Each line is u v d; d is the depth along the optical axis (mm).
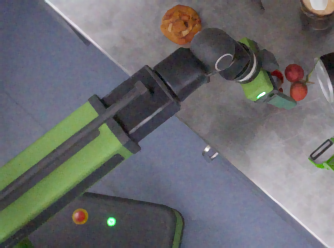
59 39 2449
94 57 2429
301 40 1481
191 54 1074
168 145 2349
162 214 2027
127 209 2032
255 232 2274
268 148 1428
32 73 2422
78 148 1015
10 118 2386
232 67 1110
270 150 1427
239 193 2305
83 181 1030
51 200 1004
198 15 1490
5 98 2403
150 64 1477
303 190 1406
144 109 1038
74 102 2393
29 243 1200
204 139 1437
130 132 1031
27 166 1014
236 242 2268
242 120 1444
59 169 1012
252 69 1155
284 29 1488
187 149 2344
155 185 2319
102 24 1501
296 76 1297
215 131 1440
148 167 2334
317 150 1417
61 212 2035
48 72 2421
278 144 1430
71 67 2423
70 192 1031
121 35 1494
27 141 2366
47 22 2465
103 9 1509
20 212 999
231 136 1436
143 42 1489
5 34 2458
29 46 2445
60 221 2029
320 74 1419
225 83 1463
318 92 1453
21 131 2374
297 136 1432
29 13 2475
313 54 1473
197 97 1458
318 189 1406
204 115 1448
